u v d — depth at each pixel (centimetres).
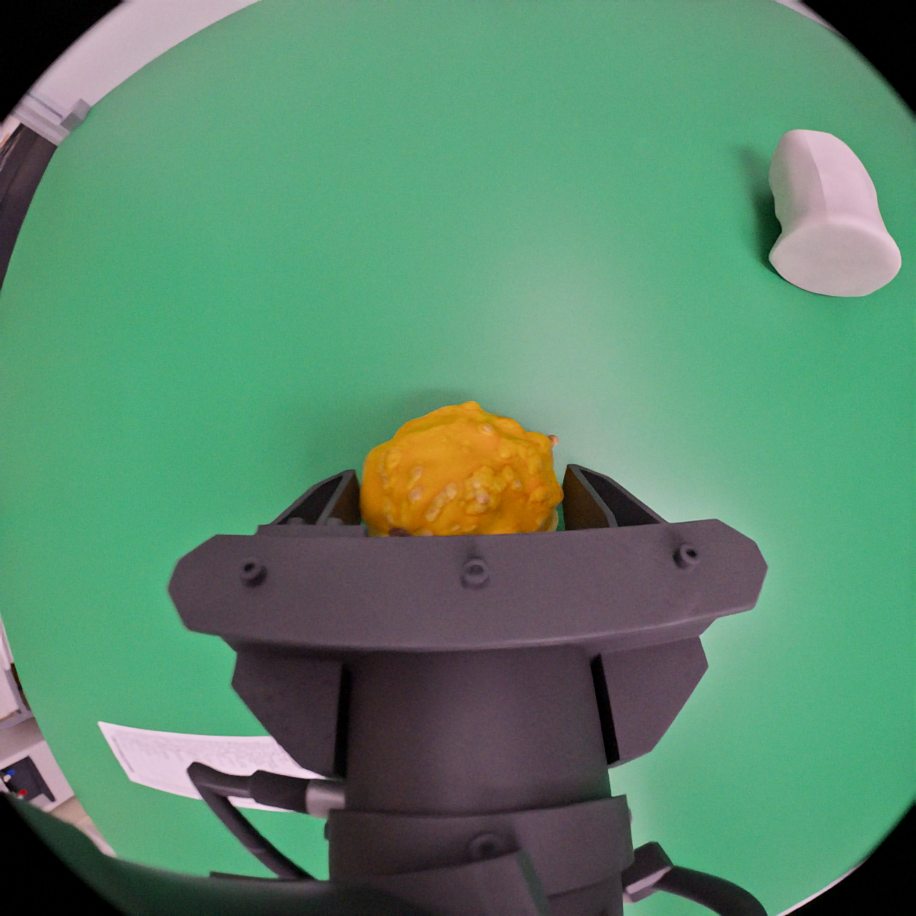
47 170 26.8
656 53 18.0
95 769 22.4
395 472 12.1
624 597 6.2
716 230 17.7
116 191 23.0
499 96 19.2
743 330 17.5
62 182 25.2
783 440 17.1
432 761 5.6
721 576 6.3
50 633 22.7
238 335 20.4
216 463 20.3
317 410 19.7
